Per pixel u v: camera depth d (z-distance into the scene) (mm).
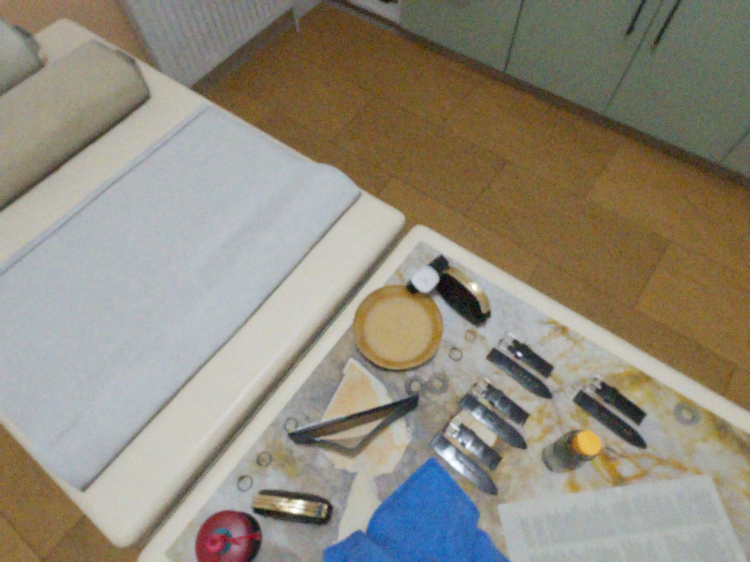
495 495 656
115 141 1006
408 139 1807
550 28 1590
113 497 679
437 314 771
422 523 643
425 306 787
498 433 691
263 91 1960
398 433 703
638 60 1494
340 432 705
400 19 1946
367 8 2037
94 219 906
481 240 1584
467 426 704
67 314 813
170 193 929
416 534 637
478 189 1684
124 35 1580
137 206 917
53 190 949
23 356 779
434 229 1611
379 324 781
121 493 681
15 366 771
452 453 681
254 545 611
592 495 655
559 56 1642
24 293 835
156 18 1539
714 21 1301
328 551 627
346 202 883
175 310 795
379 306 796
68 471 665
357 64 2017
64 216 914
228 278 809
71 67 969
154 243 875
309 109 1902
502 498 657
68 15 1417
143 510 671
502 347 753
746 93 1381
